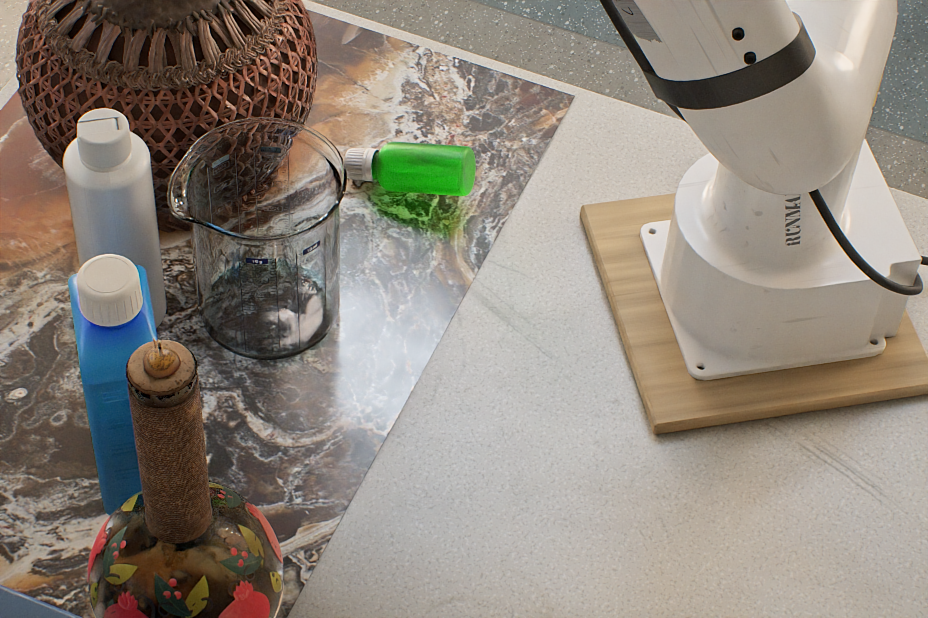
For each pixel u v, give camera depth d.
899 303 1.221
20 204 1.299
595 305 1.267
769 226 1.162
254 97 1.208
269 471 1.172
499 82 1.394
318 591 1.122
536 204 1.322
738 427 1.210
